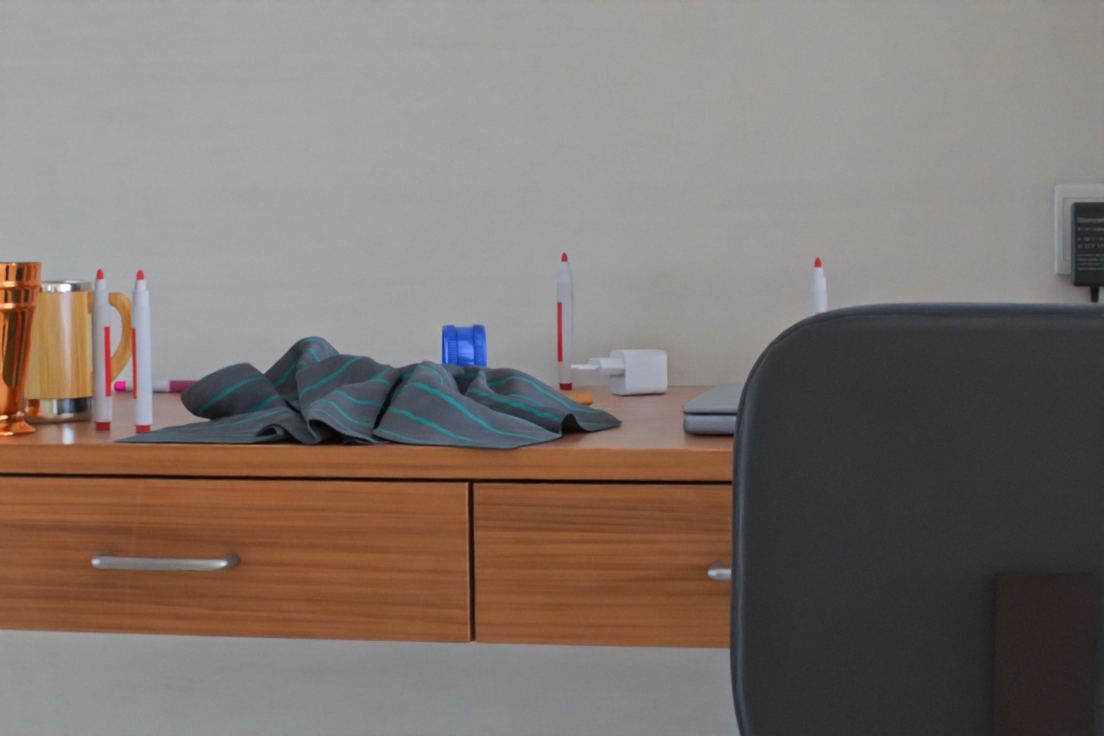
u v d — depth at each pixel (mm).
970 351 1624
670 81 2482
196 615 1956
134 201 2584
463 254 2527
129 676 2613
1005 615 1604
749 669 1656
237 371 2121
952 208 2442
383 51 2530
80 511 1968
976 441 1623
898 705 1632
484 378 2059
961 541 1624
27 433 2052
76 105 2589
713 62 2474
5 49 2600
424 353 2540
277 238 2560
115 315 2594
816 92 2458
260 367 2570
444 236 2530
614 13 2488
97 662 2618
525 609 1911
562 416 1980
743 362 2485
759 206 2474
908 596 1632
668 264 2493
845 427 1643
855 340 1642
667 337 2497
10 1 2596
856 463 1641
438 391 1971
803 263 2470
